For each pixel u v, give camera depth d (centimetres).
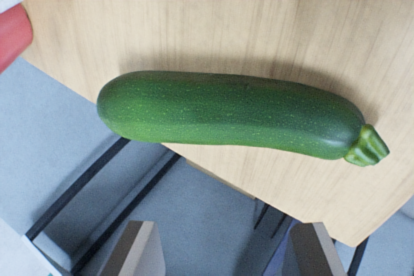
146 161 132.0
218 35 17.0
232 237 121.0
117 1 19.5
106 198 114.6
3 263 70.2
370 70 13.2
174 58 20.3
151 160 136.0
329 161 18.6
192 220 124.8
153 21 19.0
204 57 18.8
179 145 27.5
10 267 73.7
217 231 122.4
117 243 6.3
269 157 21.7
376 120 14.7
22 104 60.0
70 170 87.3
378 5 10.8
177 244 116.9
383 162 16.1
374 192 18.0
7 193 65.1
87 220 108.0
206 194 133.7
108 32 22.4
